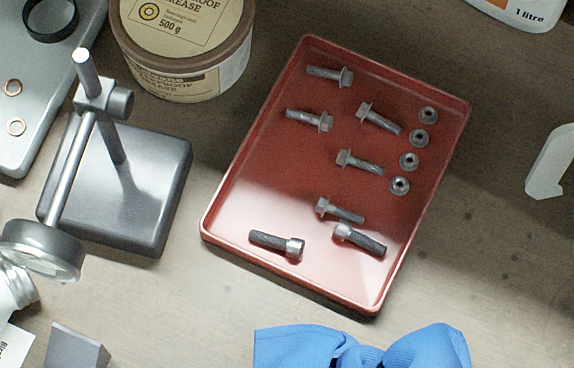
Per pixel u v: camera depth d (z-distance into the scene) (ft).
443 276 2.615
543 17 2.755
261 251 2.627
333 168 2.706
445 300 2.593
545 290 2.601
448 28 2.866
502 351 2.546
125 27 2.579
